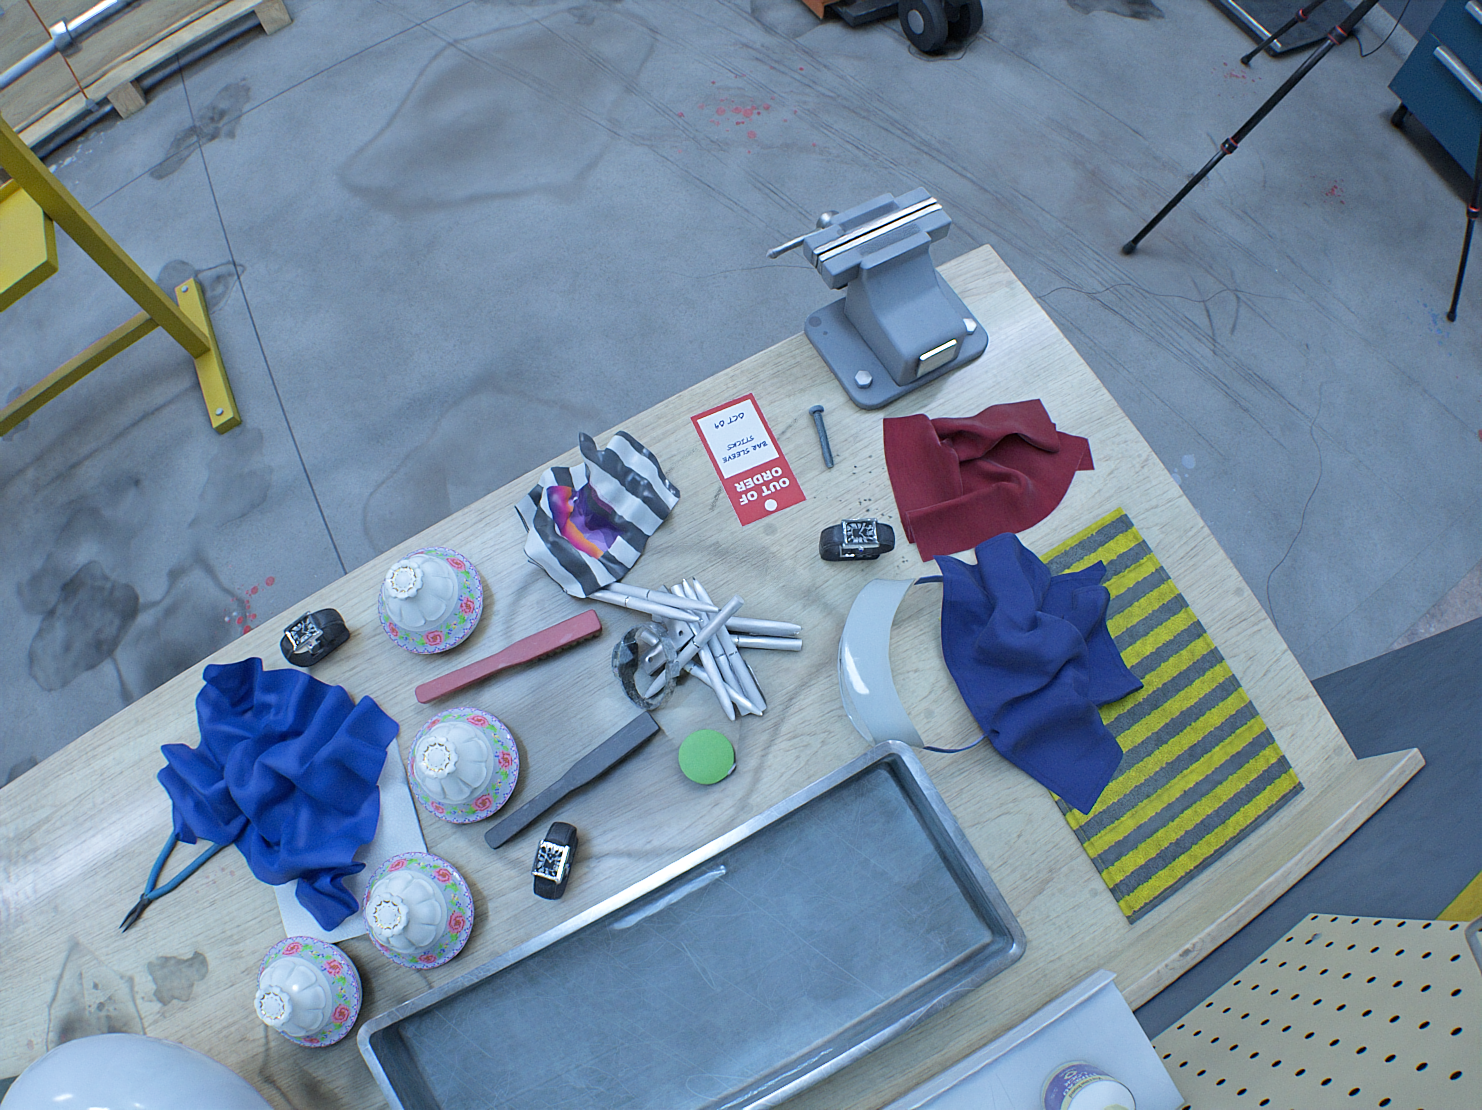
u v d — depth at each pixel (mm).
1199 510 1828
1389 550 1790
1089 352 1948
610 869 784
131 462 1925
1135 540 862
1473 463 1853
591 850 789
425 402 1943
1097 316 1977
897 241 831
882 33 2278
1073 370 926
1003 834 785
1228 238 2051
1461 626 1005
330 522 1861
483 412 1930
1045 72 2229
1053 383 921
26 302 2105
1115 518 869
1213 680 817
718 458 901
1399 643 1724
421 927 700
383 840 789
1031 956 750
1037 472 884
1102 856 771
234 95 2305
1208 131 2167
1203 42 2288
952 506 856
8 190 1422
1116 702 814
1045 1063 434
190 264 2103
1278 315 1979
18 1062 712
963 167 2116
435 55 2302
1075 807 784
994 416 892
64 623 1804
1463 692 784
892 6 2238
